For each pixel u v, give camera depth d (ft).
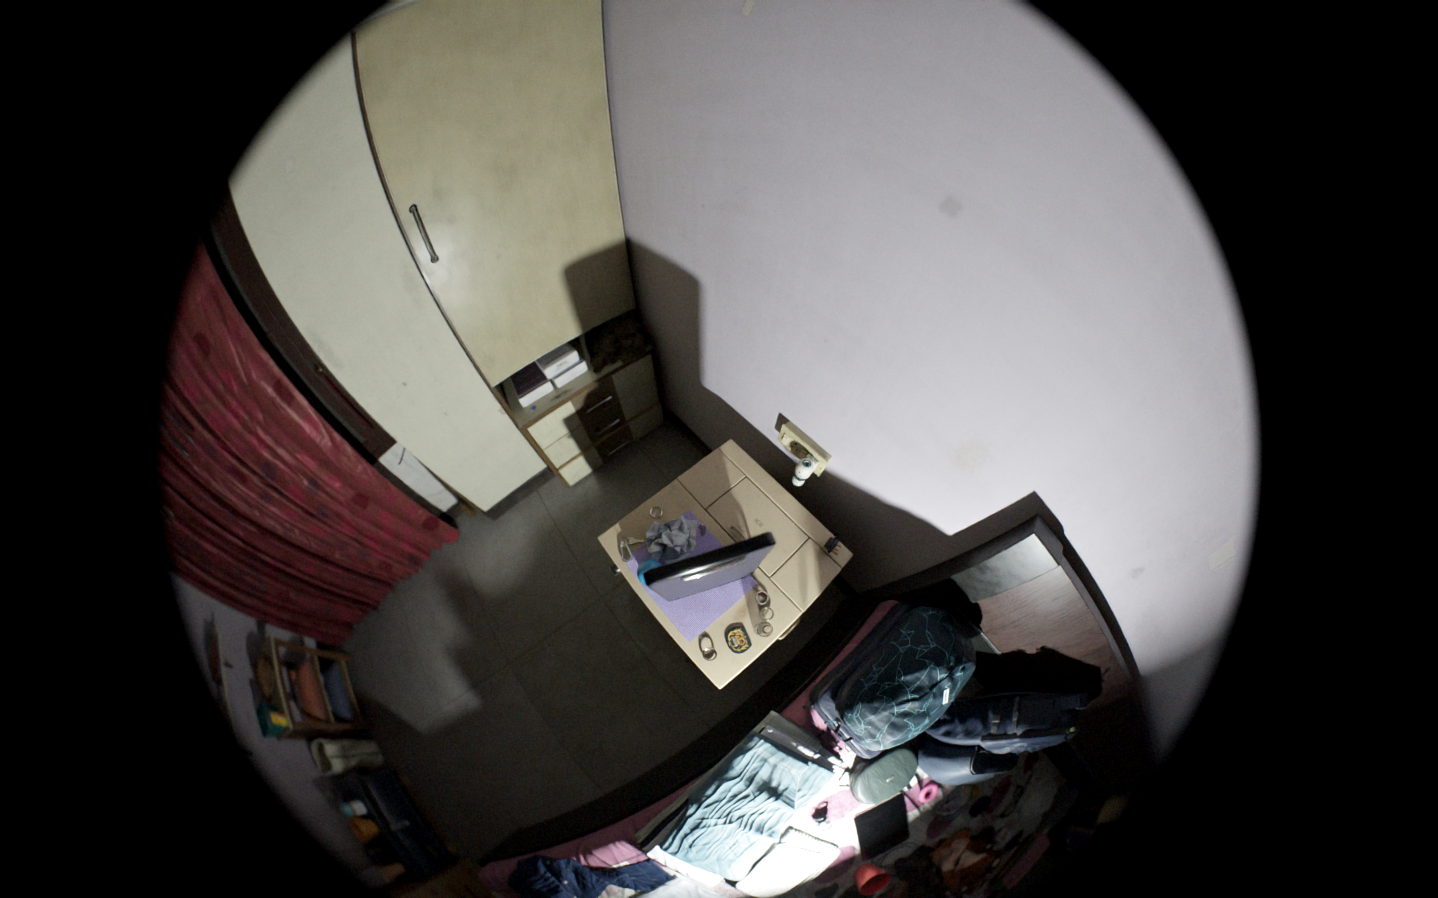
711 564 1.610
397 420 2.448
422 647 3.276
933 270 1.184
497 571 4.208
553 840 1.312
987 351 1.178
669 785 1.963
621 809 1.779
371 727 1.911
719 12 0.576
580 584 4.210
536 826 1.786
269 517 1.137
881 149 0.919
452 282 2.117
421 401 2.599
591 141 1.975
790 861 1.086
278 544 1.276
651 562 2.484
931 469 1.926
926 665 1.538
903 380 1.763
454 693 2.976
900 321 1.542
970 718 1.369
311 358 1.416
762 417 3.395
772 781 1.577
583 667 3.551
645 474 5.217
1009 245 0.764
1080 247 0.451
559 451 4.370
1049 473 1.103
